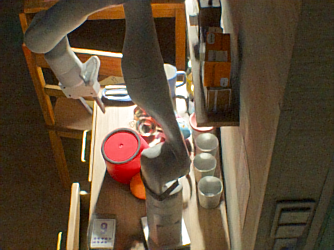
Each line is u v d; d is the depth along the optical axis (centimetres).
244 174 124.4
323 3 71.1
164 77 120.0
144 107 121.2
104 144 159.1
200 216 155.3
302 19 72.9
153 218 139.8
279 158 93.7
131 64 117.0
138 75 117.1
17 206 254.6
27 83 308.6
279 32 84.6
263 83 99.0
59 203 255.3
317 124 88.0
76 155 274.0
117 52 324.8
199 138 166.4
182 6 234.1
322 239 114.7
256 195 110.5
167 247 147.3
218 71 123.5
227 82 125.7
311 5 71.3
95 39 333.0
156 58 117.5
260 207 105.3
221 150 172.6
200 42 137.6
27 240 242.7
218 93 127.4
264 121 99.3
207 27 141.5
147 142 173.6
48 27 128.5
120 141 158.5
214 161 160.4
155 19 345.0
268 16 92.5
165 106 121.1
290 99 83.7
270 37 91.5
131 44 117.4
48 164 270.5
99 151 171.5
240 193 131.8
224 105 130.3
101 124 178.9
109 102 185.4
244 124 123.2
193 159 159.6
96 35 335.5
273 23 88.7
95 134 176.2
